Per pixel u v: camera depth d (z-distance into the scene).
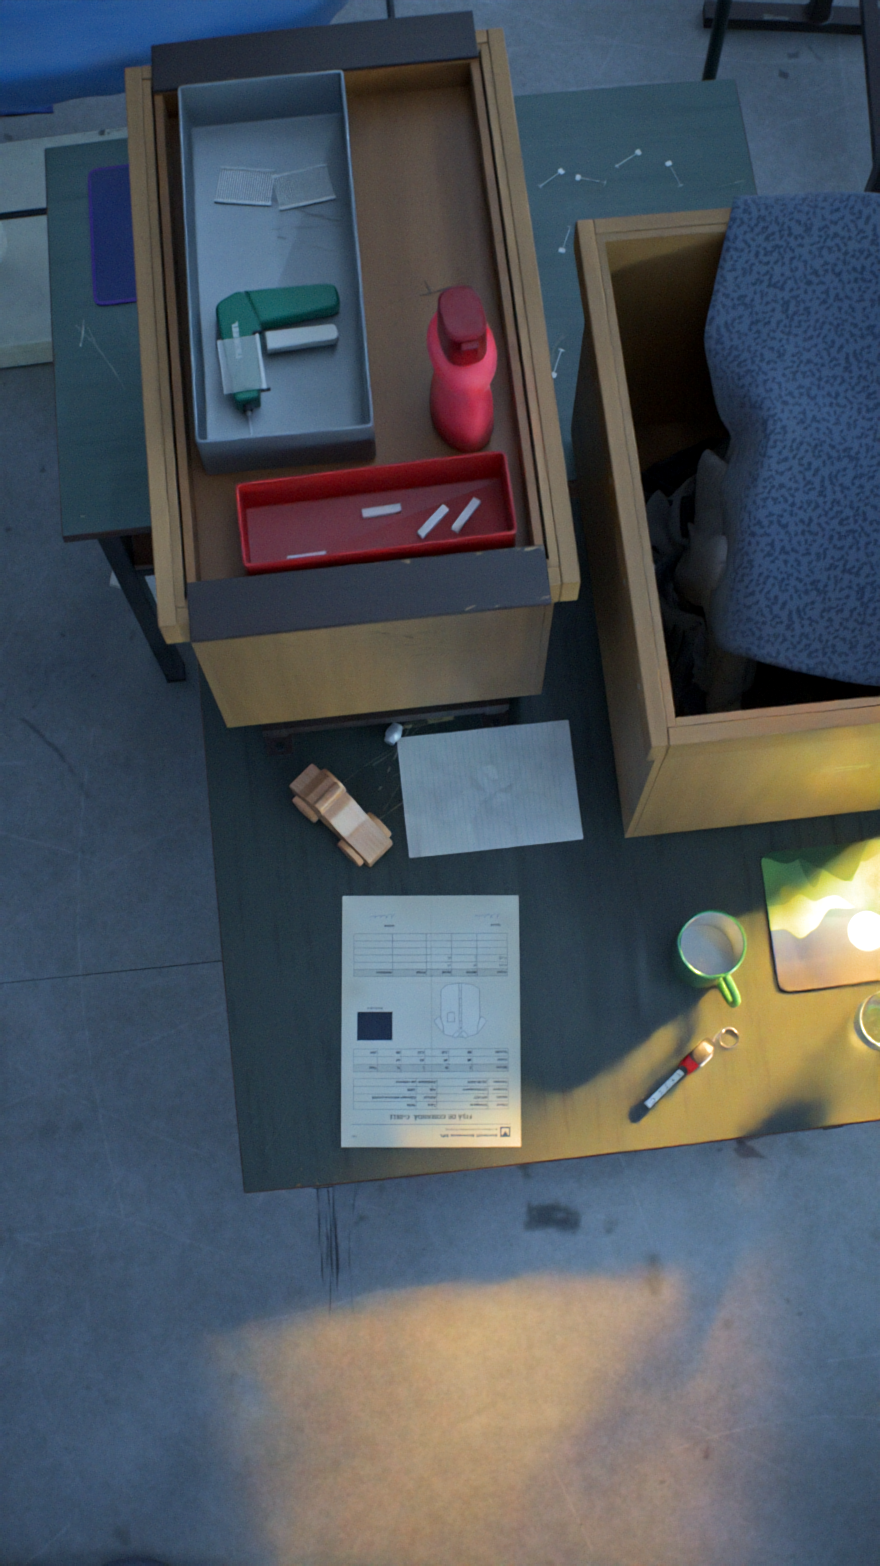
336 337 2.032
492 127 2.054
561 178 2.684
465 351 1.815
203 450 1.957
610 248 2.090
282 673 2.188
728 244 2.077
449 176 2.096
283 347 2.030
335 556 1.936
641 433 2.568
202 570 1.999
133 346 2.634
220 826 2.488
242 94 2.055
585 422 2.387
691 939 2.445
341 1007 2.437
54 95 2.676
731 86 2.716
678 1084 2.412
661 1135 2.399
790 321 2.089
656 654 1.972
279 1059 2.423
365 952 2.450
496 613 2.067
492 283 2.067
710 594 2.194
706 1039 2.384
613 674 2.390
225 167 2.093
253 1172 2.393
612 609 2.324
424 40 2.070
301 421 2.030
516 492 2.014
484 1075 2.416
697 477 2.265
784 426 2.054
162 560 1.949
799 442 2.057
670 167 2.687
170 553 1.951
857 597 2.072
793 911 2.454
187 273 1.980
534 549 1.940
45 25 2.638
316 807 2.412
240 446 1.957
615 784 2.495
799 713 1.957
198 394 1.979
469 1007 2.434
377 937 2.454
